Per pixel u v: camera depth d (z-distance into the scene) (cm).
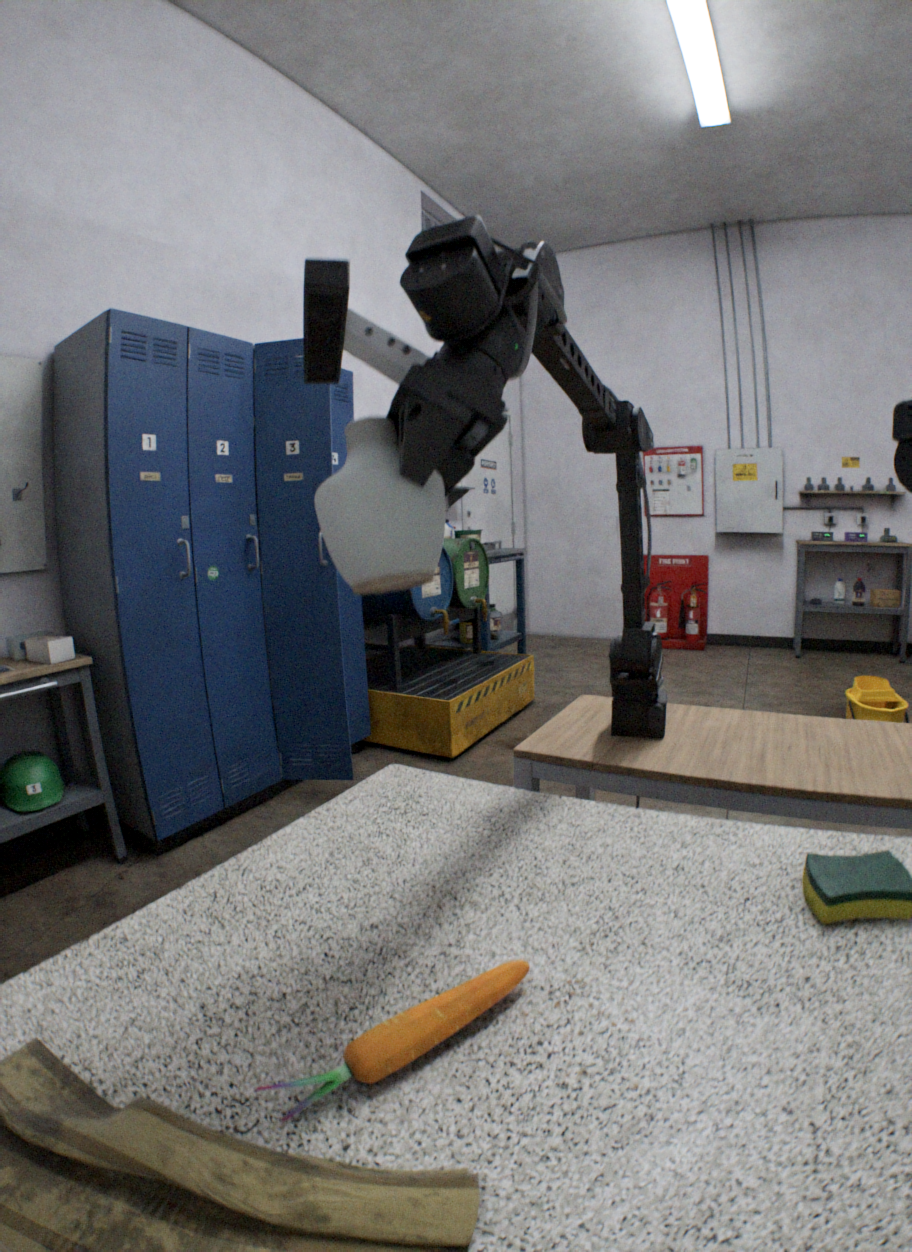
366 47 220.9
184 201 201.5
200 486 180.9
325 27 202.5
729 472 433.6
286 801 217.2
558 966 37.2
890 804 67.2
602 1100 25.4
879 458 391.0
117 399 149.9
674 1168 20.4
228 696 195.3
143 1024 29.6
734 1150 20.8
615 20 202.2
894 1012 27.3
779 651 439.4
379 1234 17.2
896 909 36.2
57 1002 29.8
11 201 137.6
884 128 247.9
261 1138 22.6
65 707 178.7
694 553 474.4
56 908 135.5
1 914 127.4
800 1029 28.1
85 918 133.5
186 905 43.4
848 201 343.6
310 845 54.8
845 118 248.9
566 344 55.3
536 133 305.7
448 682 281.1
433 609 278.6
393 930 41.8
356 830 58.1
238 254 232.7
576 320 490.4
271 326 257.0
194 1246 15.5
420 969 37.3
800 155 298.3
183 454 173.6
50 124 140.6
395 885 48.1
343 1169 20.6
